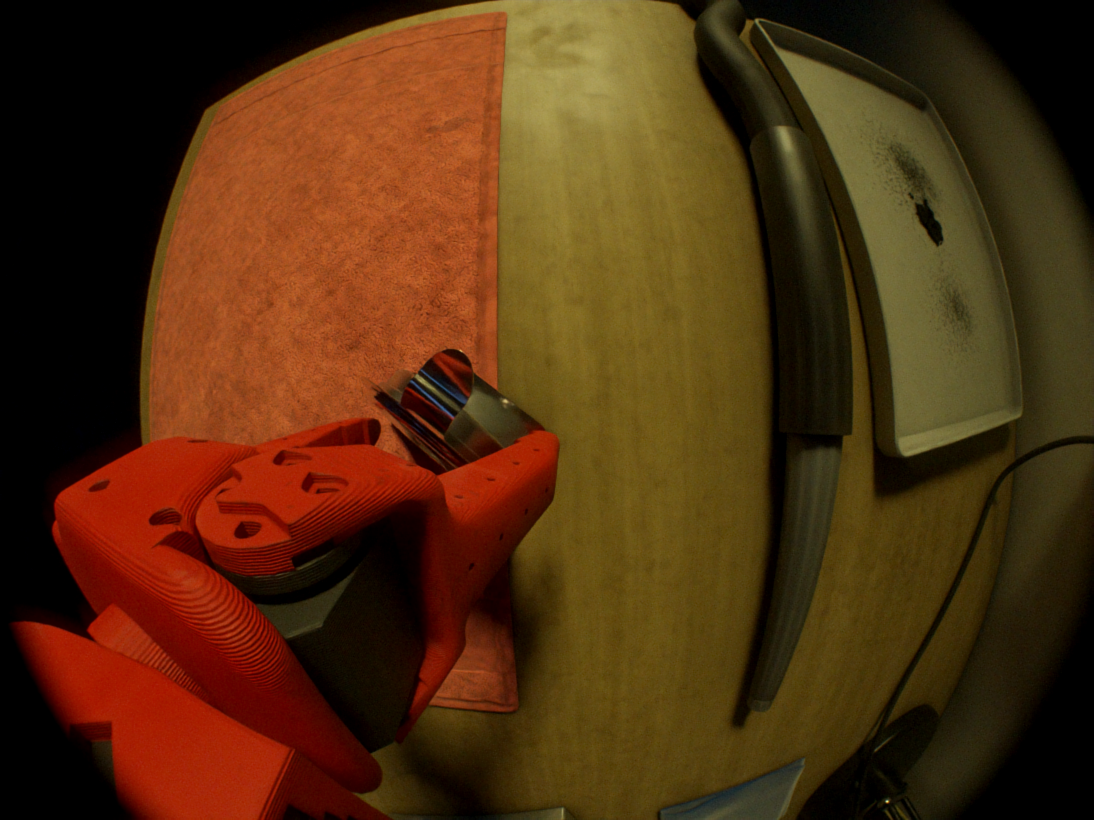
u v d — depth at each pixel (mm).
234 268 144
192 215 145
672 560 143
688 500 143
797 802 141
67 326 705
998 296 129
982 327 133
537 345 143
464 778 146
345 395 143
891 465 140
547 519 144
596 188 142
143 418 149
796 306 117
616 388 143
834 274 108
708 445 142
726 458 142
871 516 140
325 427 93
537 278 143
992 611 131
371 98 142
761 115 116
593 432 143
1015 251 110
